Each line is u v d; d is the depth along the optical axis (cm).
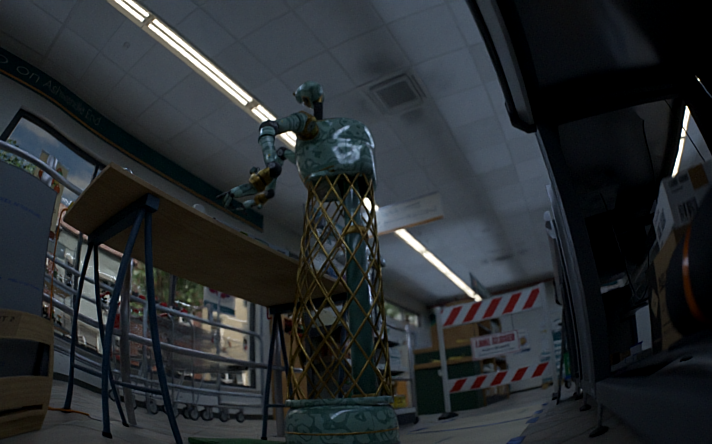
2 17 216.0
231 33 318.3
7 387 54.0
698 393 10.2
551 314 1075.8
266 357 552.7
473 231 759.7
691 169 42.7
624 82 79.8
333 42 345.5
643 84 76.4
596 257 173.3
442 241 792.7
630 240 158.2
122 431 84.4
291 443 116.3
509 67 74.8
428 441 140.9
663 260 47.6
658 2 52.7
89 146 345.5
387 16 321.4
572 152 113.5
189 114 408.8
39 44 237.1
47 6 211.1
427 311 1251.5
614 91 81.0
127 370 127.8
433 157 529.6
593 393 63.8
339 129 165.5
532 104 87.7
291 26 322.2
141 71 331.2
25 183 70.2
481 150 520.1
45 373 61.4
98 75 308.0
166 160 467.5
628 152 113.0
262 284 181.1
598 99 84.5
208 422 299.0
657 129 99.1
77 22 228.0
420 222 499.5
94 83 316.2
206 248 140.4
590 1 59.0
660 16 55.7
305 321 248.0
